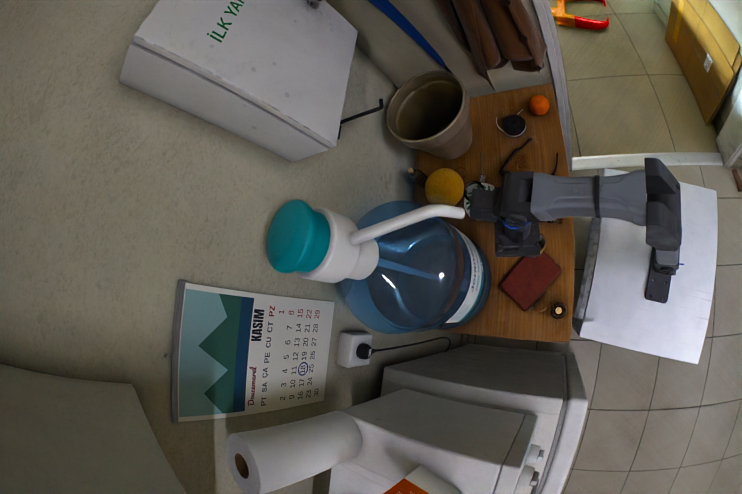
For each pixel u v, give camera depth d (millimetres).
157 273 371
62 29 189
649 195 280
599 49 1147
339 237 388
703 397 516
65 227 255
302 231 355
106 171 304
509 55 503
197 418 389
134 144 336
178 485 156
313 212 368
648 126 951
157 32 241
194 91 347
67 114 239
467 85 861
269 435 360
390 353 858
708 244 363
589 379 981
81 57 235
